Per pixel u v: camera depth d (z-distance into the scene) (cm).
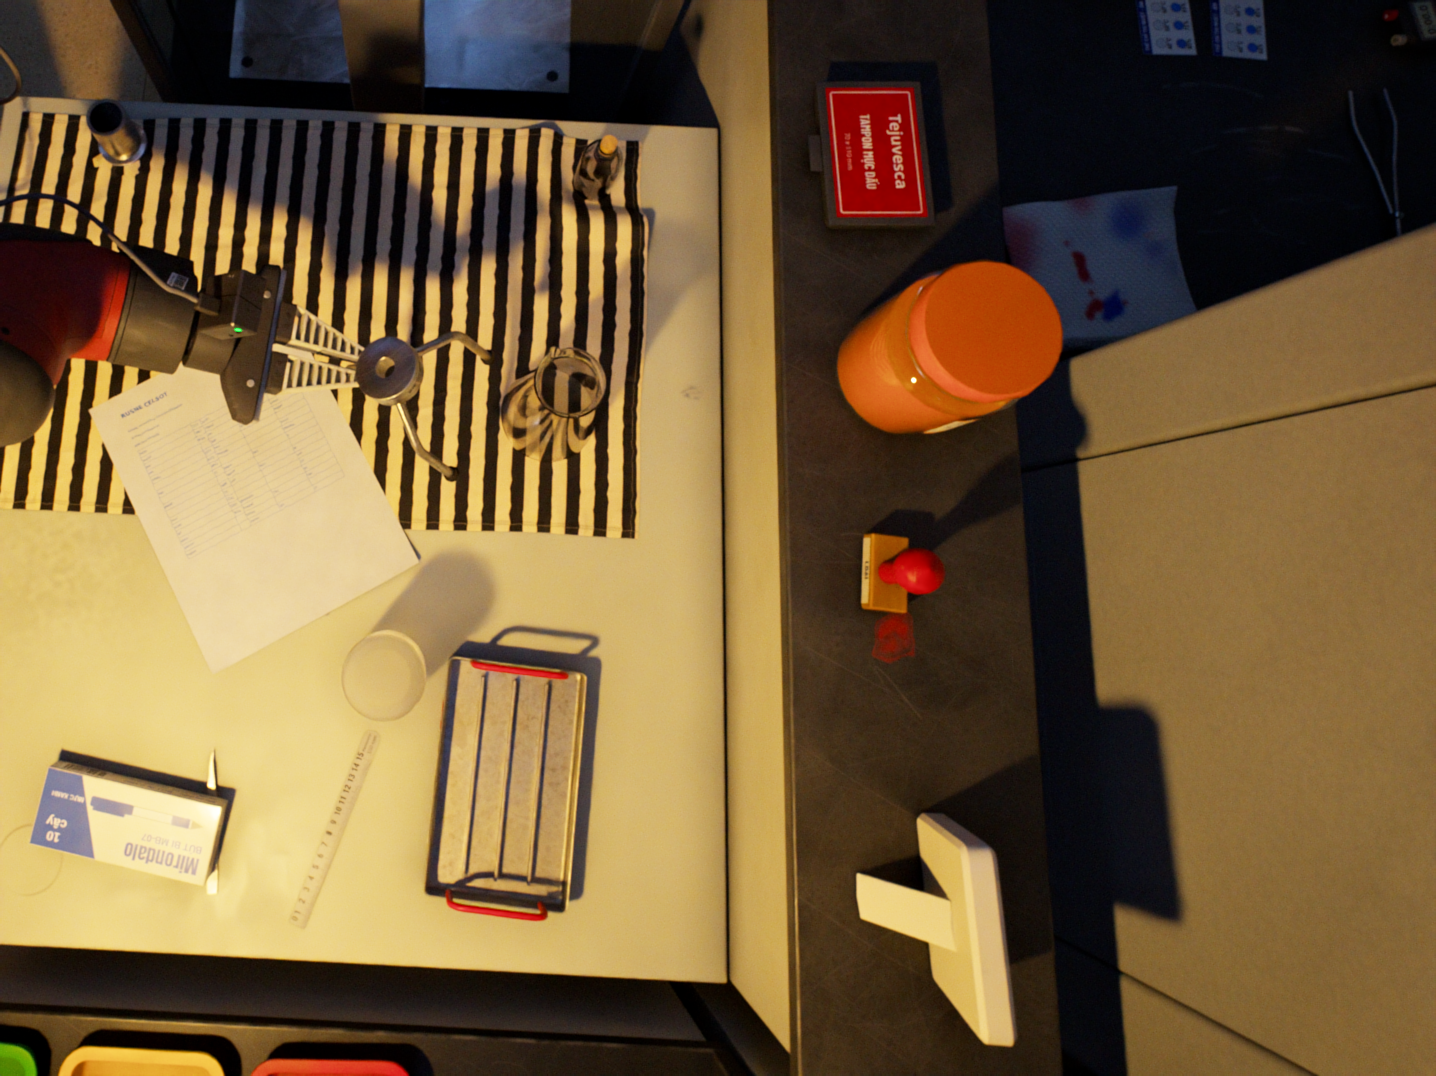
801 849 67.8
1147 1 108.8
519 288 104.5
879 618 70.8
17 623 97.8
